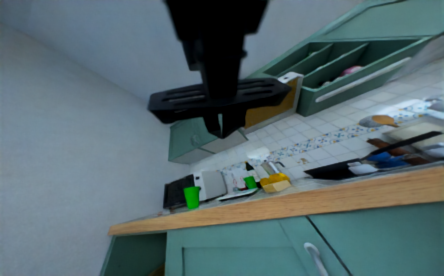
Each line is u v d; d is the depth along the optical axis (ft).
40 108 1.858
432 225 0.439
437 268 0.396
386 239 0.475
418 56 1.685
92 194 1.712
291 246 0.612
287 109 2.637
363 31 2.004
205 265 0.803
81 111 2.343
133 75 3.651
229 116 0.414
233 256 0.743
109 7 2.372
